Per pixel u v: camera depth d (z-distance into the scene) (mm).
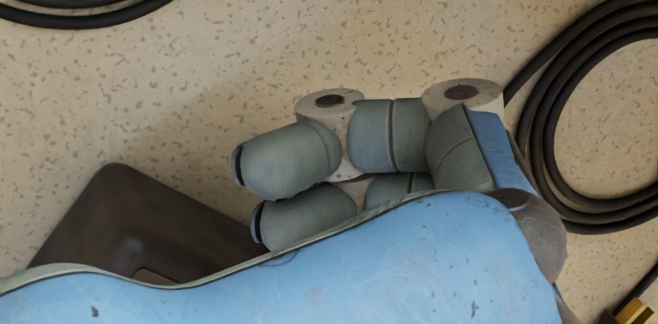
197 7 359
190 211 376
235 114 387
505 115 435
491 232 227
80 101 362
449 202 231
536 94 429
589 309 522
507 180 254
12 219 377
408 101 309
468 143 273
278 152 300
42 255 373
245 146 307
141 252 332
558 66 425
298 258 218
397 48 398
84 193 369
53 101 358
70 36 348
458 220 227
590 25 424
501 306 225
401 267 217
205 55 370
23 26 340
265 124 394
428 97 308
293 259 218
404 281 215
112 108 368
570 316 259
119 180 360
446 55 408
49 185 375
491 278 223
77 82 358
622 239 503
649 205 490
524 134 438
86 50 353
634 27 428
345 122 311
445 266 219
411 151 307
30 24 336
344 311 209
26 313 187
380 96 407
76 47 351
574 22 419
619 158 473
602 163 471
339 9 379
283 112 394
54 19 338
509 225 231
